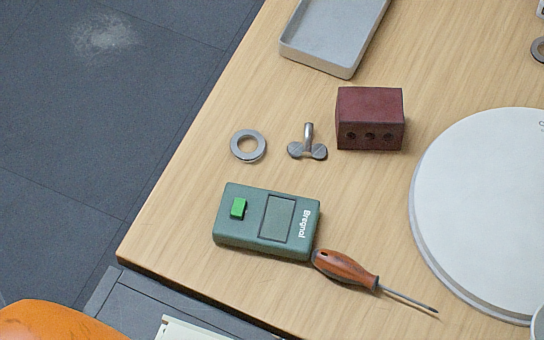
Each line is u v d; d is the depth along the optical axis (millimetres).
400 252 1108
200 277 1094
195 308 1075
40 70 2402
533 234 1093
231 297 1081
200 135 1193
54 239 2159
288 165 1170
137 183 2232
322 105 1215
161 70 2399
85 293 2091
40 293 2092
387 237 1118
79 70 2401
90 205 2203
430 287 1086
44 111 2338
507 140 1159
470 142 1158
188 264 1103
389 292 1083
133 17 2487
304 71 1242
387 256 1106
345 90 1162
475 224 1101
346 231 1123
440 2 1300
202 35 2455
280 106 1215
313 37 1266
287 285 1088
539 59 1238
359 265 1078
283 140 1188
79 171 2250
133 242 1118
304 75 1239
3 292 2094
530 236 1092
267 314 1071
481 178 1132
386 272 1096
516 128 1167
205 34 2456
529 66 1244
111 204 2204
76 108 2342
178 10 2498
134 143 2289
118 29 2467
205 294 1085
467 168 1139
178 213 1137
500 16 1287
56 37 2455
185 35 2455
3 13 2497
